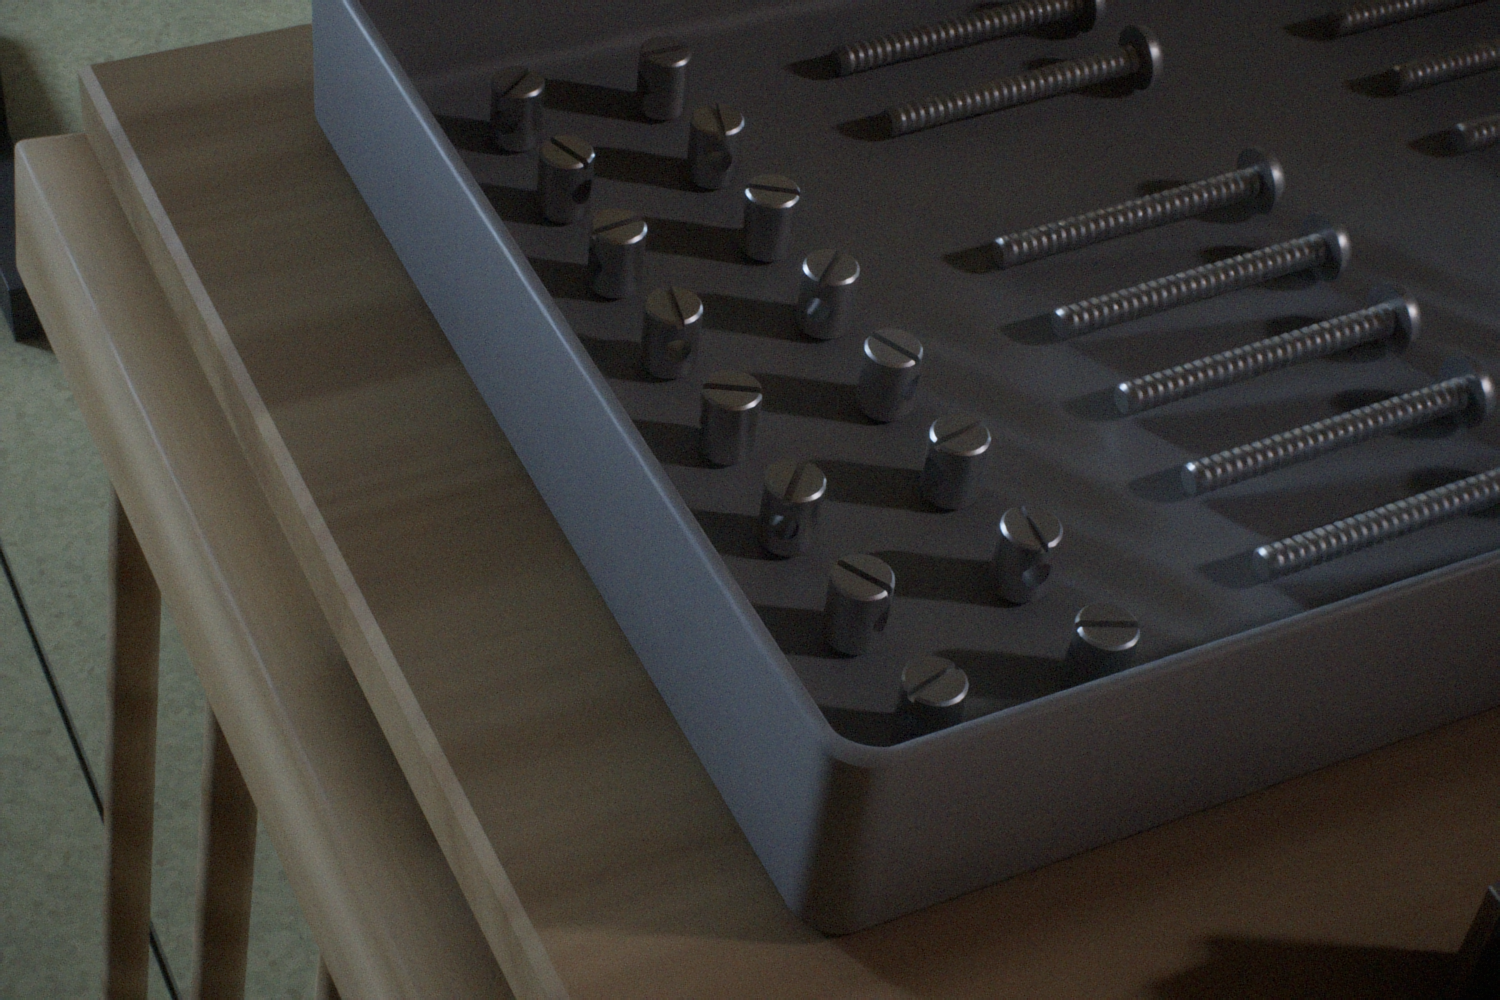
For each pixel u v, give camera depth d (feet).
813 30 1.702
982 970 1.183
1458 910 1.232
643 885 1.200
